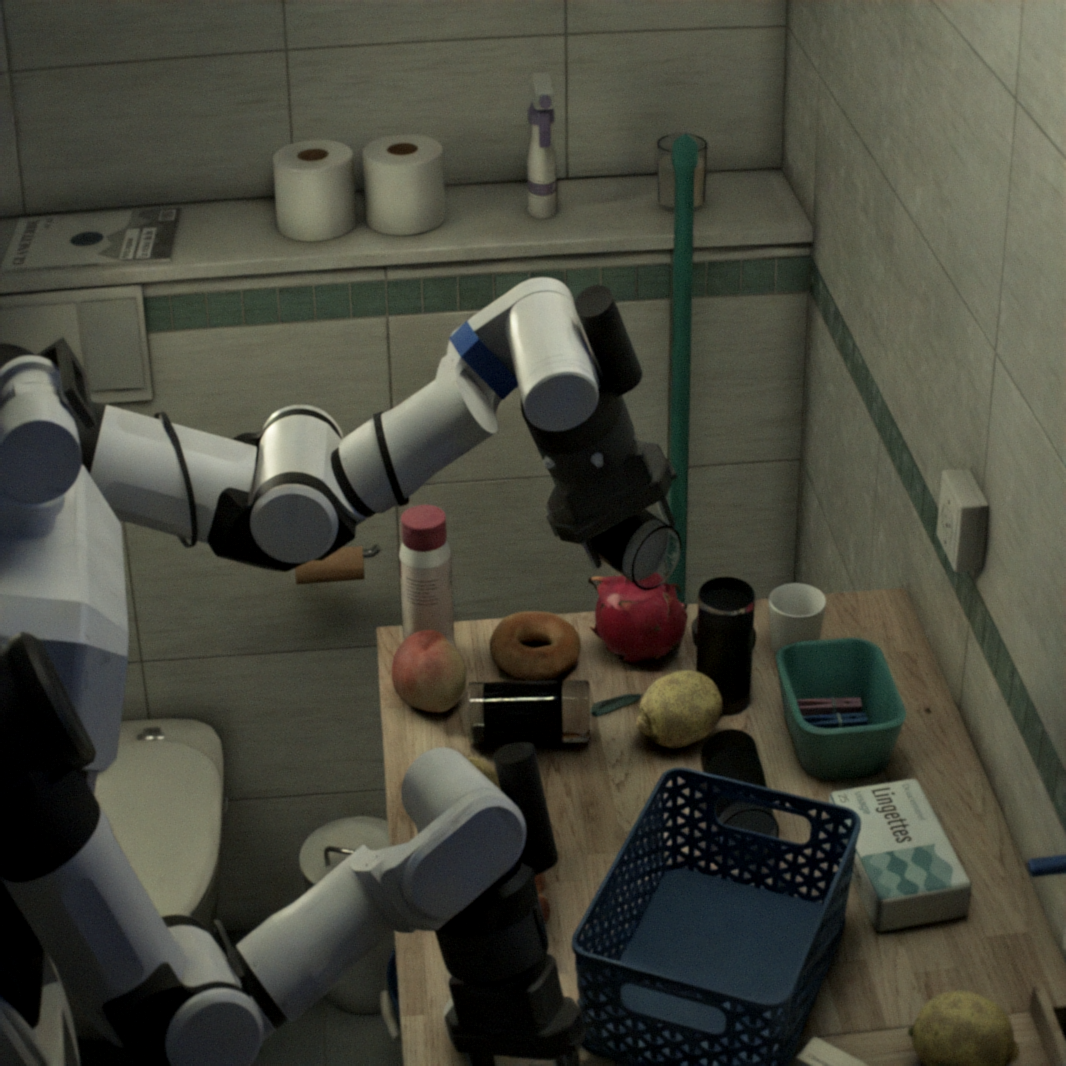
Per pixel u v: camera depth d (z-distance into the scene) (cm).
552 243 278.2
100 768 158.2
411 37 284.3
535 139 280.3
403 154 282.9
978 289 206.9
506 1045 166.7
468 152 293.3
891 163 237.7
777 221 283.0
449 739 220.4
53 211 290.6
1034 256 188.3
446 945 163.9
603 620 229.0
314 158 281.8
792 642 229.8
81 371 160.8
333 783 317.8
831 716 219.7
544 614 233.9
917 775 213.6
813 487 292.9
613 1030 178.9
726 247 282.4
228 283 277.3
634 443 186.8
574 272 281.9
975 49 201.4
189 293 277.5
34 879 143.0
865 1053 180.4
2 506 156.1
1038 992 181.6
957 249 213.3
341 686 309.6
